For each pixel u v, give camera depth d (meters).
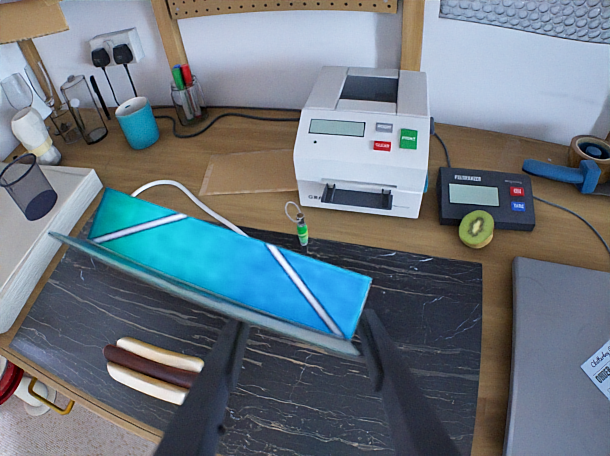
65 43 0.841
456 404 0.381
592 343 0.365
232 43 0.755
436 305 0.472
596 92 0.579
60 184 0.660
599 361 0.348
